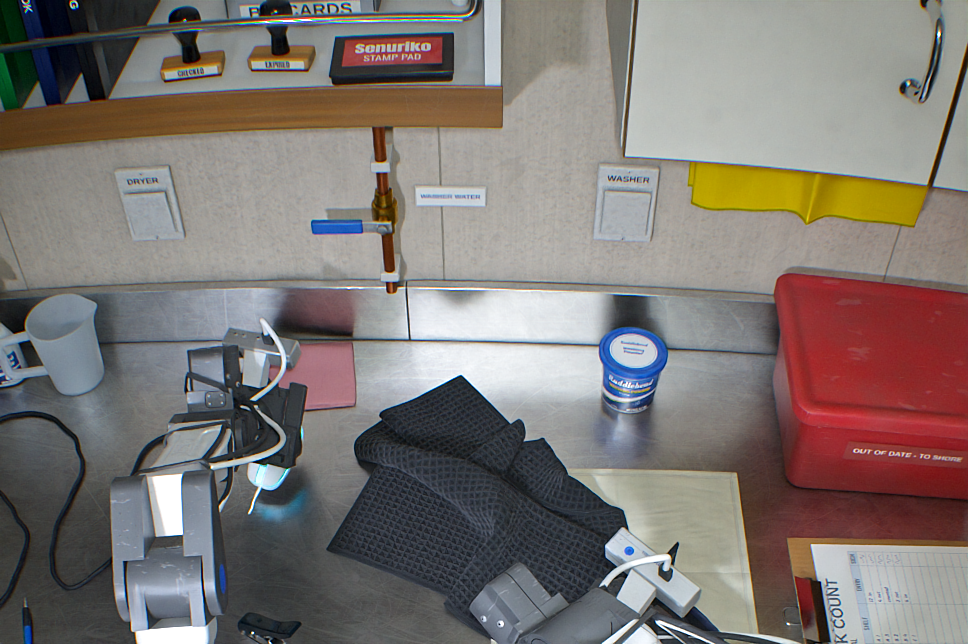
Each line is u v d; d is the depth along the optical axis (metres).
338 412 1.517
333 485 1.453
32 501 1.450
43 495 1.454
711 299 1.490
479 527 1.403
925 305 1.398
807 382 1.319
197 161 1.346
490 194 1.387
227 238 1.458
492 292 1.501
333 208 1.413
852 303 1.395
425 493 1.442
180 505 0.995
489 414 1.509
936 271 1.436
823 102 0.915
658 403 1.521
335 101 0.936
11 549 1.410
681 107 0.936
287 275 1.515
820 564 1.382
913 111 0.909
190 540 0.962
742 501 1.436
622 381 1.456
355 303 1.527
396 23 1.021
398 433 1.487
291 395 1.335
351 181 1.375
